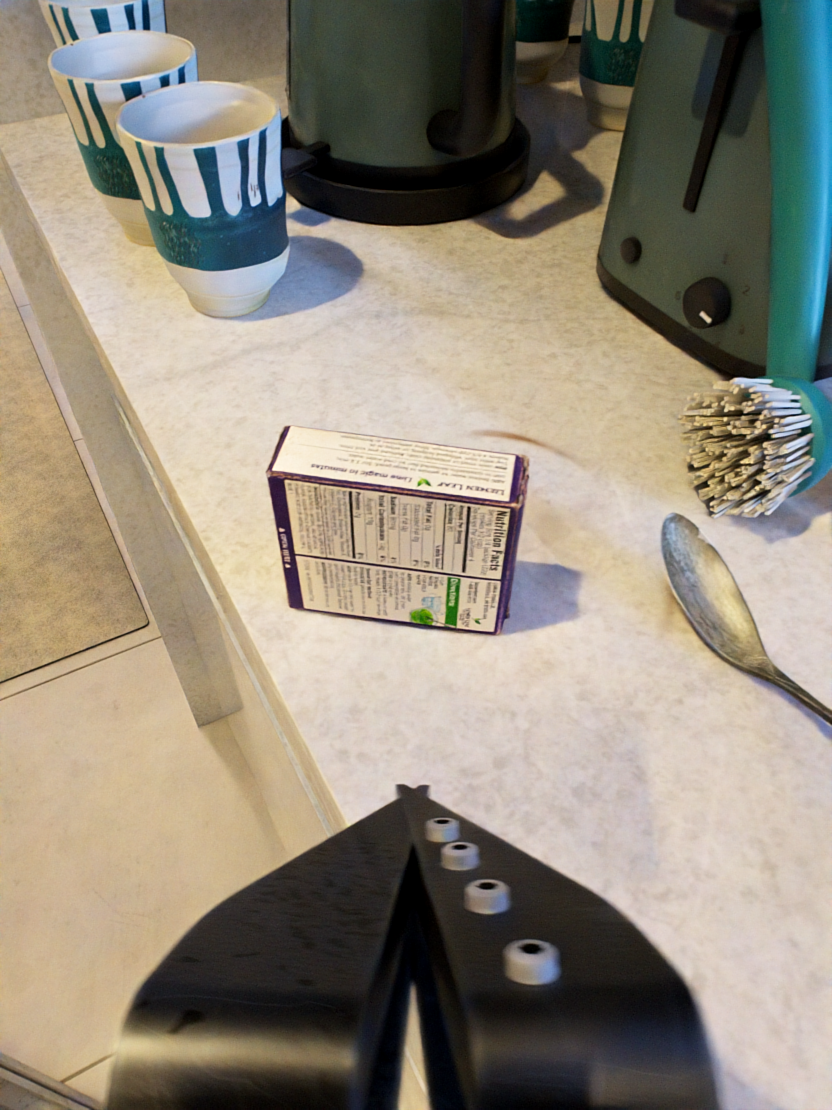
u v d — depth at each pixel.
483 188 0.528
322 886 0.091
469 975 0.071
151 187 0.396
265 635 0.317
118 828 1.207
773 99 0.318
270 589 0.332
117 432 0.867
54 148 0.601
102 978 1.074
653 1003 0.066
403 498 0.268
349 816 0.270
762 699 0.301
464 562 0.286
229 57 0.674
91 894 1.144
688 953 0.243
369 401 0.412
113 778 1.258
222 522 0.356
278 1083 0.063
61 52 0.454
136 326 0.453
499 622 0.310
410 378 0.425
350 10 0.459
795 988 0.237
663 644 0.317
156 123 0.422
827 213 0.321
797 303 0.333
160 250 0.430
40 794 1.240
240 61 0.680
